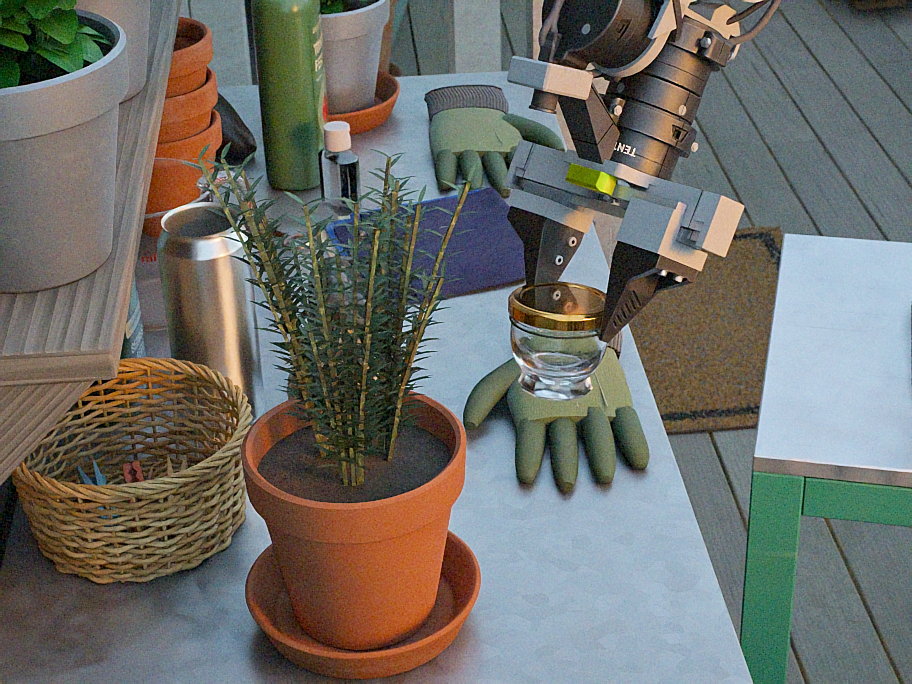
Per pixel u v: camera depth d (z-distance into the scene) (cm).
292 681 104.1
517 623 108.3
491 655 105.7
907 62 425.1
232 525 117.0
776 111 400.3
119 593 112.0
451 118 173.4
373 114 176.2
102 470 123.7
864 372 139.5
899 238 342.0
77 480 122.4
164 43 127.2
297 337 94.6
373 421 100.1
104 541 110.3
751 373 296.9
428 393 132.6
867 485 128.9
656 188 101.8
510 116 174.2
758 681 140.4
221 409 120.4
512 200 109.5
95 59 90.0
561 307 103.6
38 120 86.6
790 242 160.0
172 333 124.4
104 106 89.3
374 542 99.2
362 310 94.9
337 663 102.3
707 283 326.2
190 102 150.0
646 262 99.8
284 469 103.5
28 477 109.3
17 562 115.2
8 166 88.0
